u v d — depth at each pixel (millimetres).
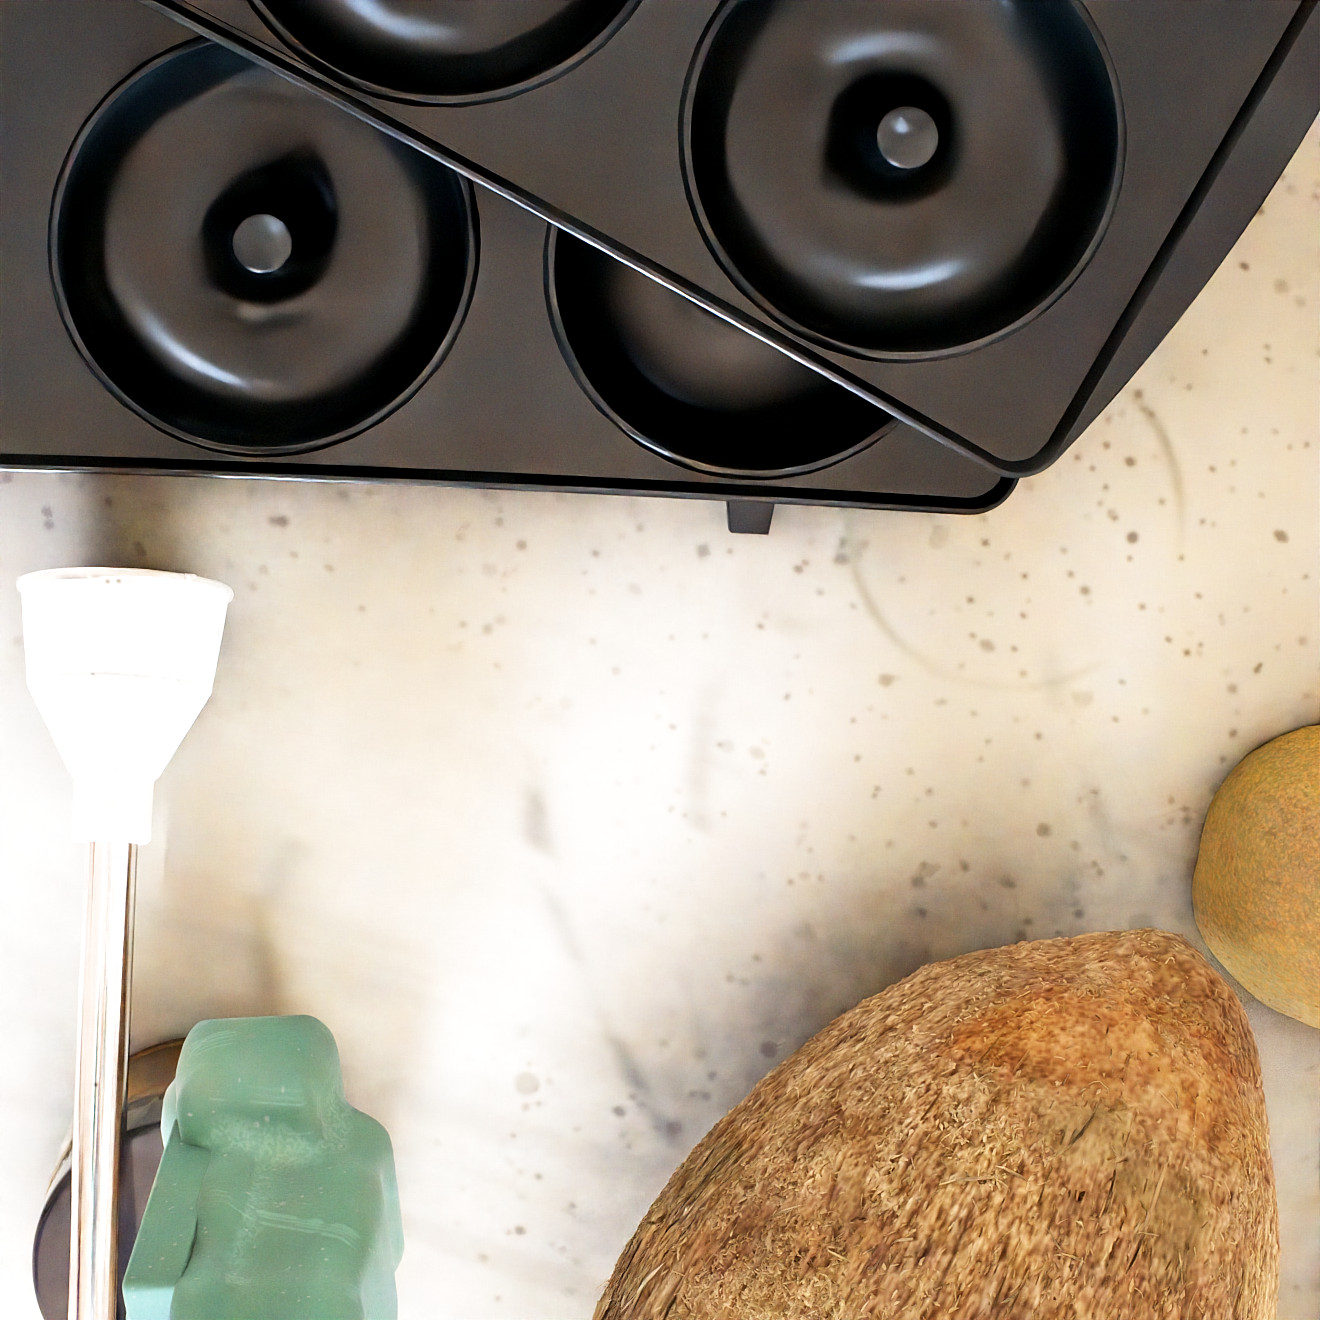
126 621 376
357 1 358
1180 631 417
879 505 386
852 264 372
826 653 415
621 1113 435
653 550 409
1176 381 405
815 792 421
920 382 363
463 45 360
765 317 359
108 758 382
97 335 384
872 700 417
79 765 384
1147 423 407
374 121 346
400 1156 435
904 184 366
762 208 369
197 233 387
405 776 417
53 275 373
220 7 344
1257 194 354
